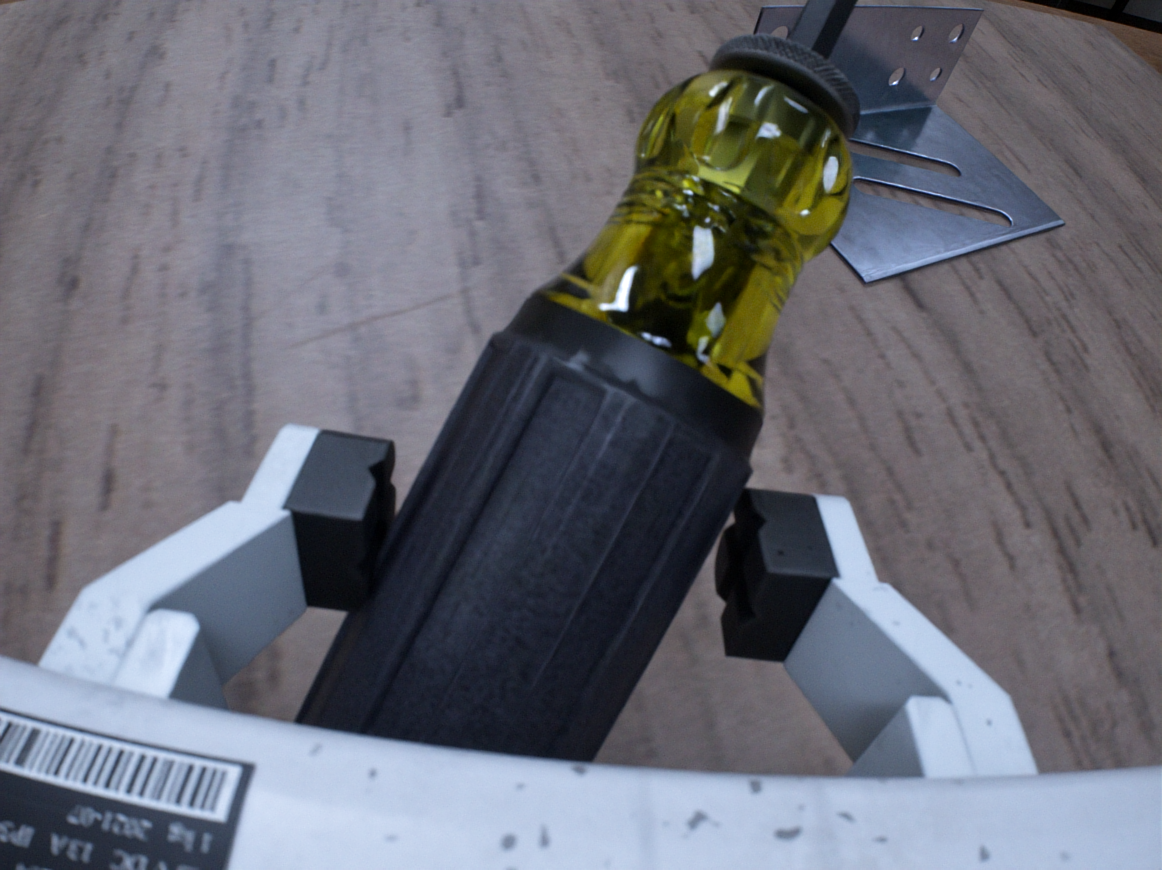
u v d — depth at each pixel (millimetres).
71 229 228
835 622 84
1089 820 51
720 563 103
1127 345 274
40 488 174
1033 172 342
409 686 80
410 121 284
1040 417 241
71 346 201
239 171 255
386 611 83
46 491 174
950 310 265
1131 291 298
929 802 53
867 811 52
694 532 84
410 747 53
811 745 167
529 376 82
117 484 179
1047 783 55
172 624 64
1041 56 449
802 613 89
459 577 80
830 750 167
